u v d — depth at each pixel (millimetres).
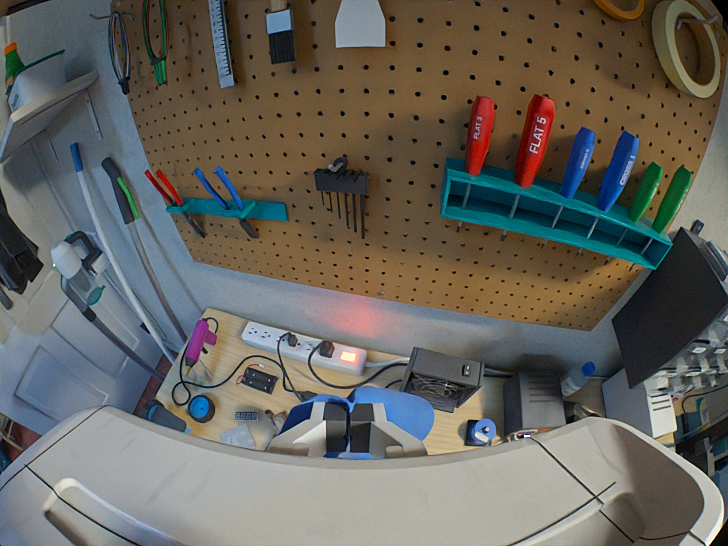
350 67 211
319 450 90
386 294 437
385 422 93
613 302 306
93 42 191
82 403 740
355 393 114
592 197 214
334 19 175
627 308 315
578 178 185
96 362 879
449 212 254
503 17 134
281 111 260
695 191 144
